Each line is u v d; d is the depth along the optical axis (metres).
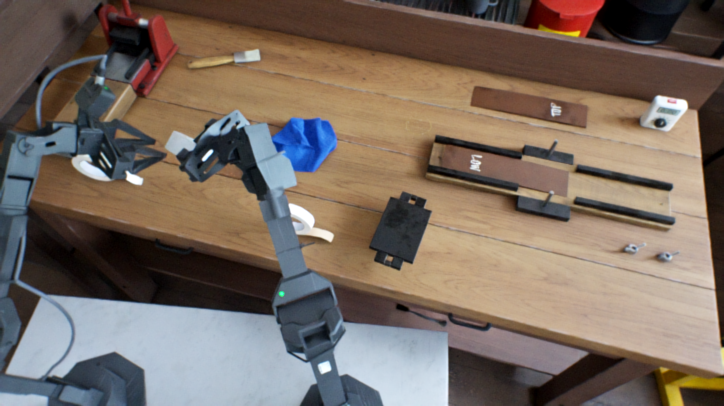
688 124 1.309
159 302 1.941
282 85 1.372
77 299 1.251
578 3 2.236
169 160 1.237
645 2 2.526
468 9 2.403
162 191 1.190
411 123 1.305
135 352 1.184
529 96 1.348
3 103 1.271
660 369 1.780
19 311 1.921
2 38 1.229
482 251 1.113
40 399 1.130
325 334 0.787
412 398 1.134
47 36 1.355
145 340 1.199
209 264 1.809
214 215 1.156
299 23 1.433
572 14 2.218
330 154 1.251
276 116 1.314
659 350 1.003
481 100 1.345
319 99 1.347
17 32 1.265
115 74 1.325
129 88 1.307
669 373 1.733
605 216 1.154
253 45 1.454
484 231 1.140
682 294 1.065
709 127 2.418
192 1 1.471
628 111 1.331
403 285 1.070
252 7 1.429
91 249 1.526
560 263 1.100
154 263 1.810
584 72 1.321
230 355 1.182
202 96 1.349
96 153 0.827
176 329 1.213
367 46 1.438
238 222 1.147
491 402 1.759
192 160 0.834
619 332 1.021
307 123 1.293
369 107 1.333
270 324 1.221
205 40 1.463
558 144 1.272
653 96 1.328
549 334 1.043
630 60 1.256
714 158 2.217
